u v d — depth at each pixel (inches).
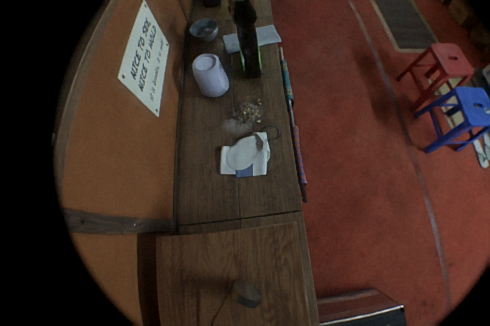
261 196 20.65
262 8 30.69
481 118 42.97
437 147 53.57
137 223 13.33
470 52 74.33
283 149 22.52
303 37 71.15
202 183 20.88
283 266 12.35
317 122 59.30
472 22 77.25
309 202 51.23
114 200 11.60
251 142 22.20
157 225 15.84
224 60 26.64
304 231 19.62
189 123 23.22
